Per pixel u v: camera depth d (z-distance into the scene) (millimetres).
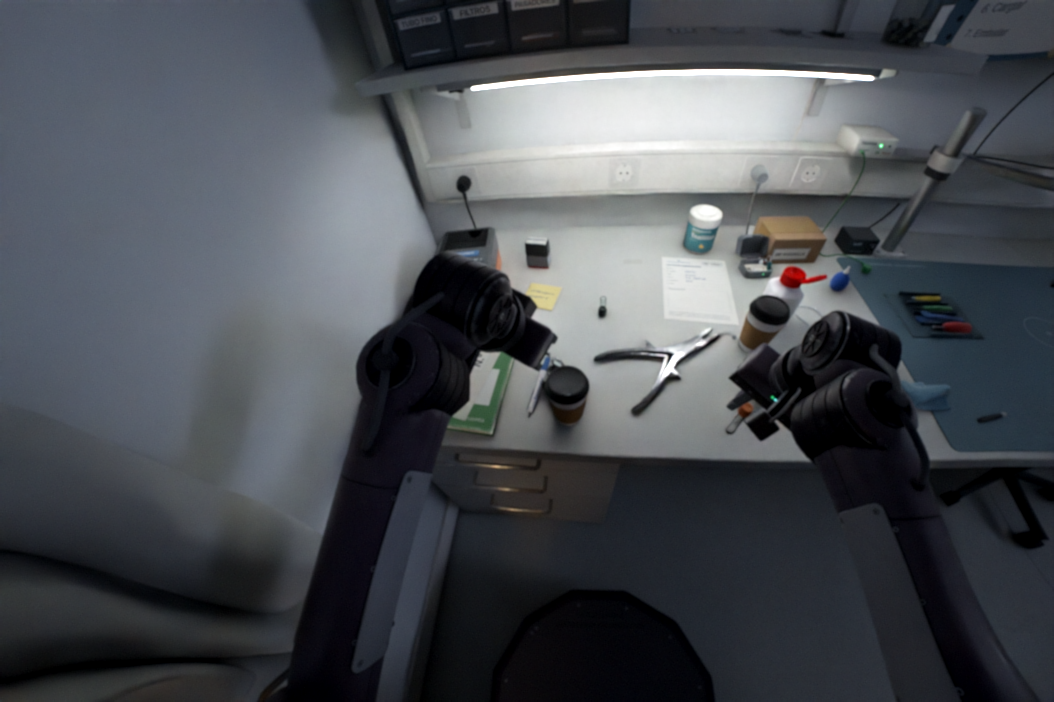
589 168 767
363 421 234
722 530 1090
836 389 252
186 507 241
